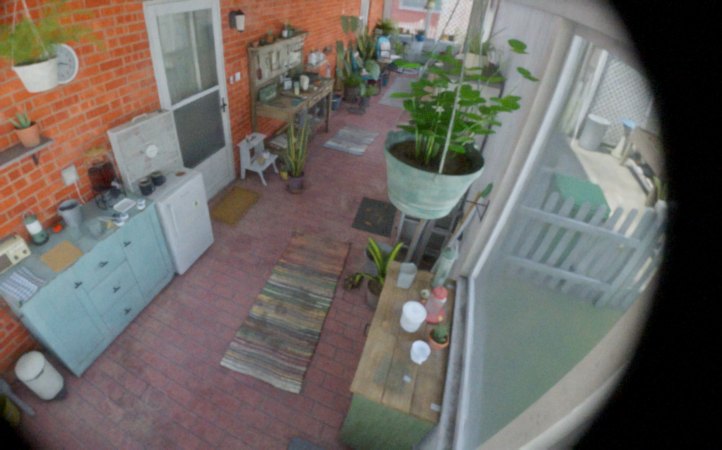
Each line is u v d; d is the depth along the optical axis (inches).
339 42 231.44
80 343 78.21
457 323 63.05
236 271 114.77
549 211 41.80
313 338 94.41
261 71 154.05
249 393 81.15
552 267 36.46
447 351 59.32
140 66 94.27
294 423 75.52
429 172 24.22
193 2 105.96
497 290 54.36
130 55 89.81
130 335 92.62
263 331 95.91
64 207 80.95
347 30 224.25
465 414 47.87
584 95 37.92
